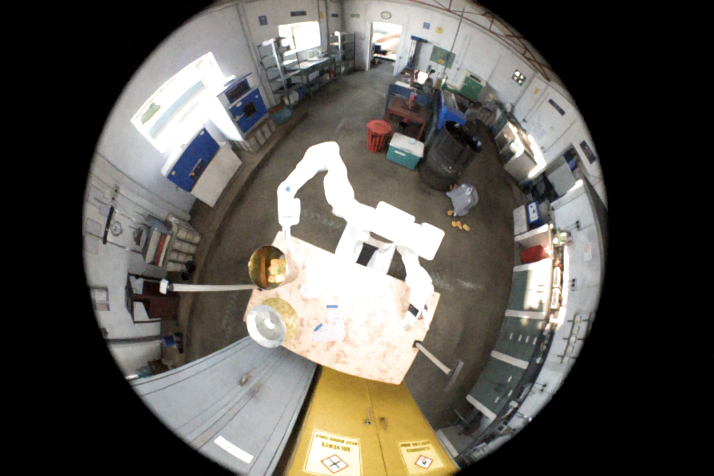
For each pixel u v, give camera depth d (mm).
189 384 188
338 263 988
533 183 1878
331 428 344
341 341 838
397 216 451
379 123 1810
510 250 1664
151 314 768
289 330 715
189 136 1011
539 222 1182
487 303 1461
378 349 815
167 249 1159
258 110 1661
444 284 1592
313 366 932
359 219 578
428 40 1584
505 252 1661
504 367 762
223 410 190
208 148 1320
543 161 1149
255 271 752
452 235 1769
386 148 2194
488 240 1732
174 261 1251
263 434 176
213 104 1065
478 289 1537
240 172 2007
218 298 1552
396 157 1989
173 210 1410
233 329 1437
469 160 1265
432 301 896
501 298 1453
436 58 2070
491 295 1489
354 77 3250
